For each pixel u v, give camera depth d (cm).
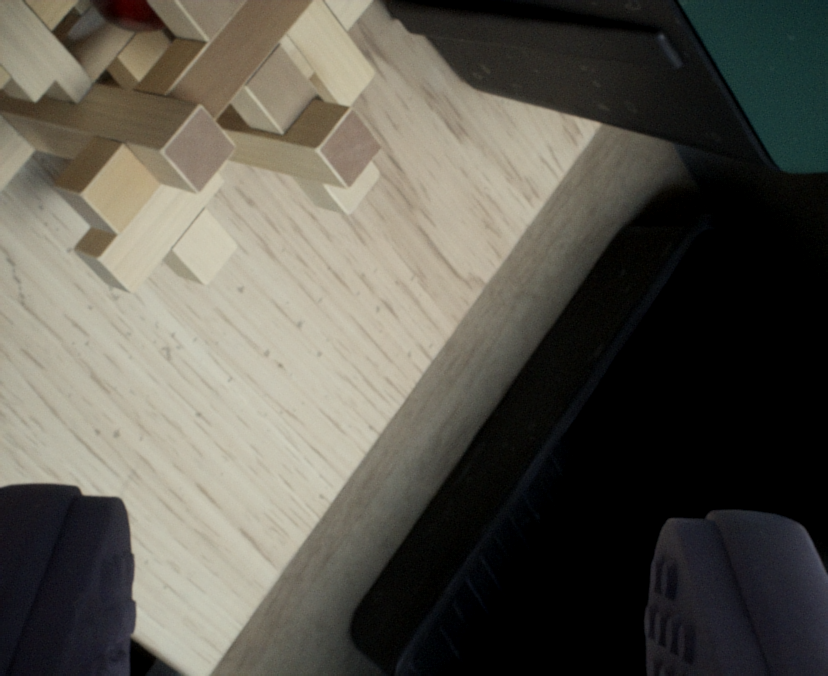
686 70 36.2
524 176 48.0
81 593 10.7
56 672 9.8
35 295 37.9
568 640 99.6
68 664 10.1
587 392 91.3
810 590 11.3
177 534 42.6
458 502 92.4
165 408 41.3
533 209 48.6
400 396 46.8
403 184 44.9
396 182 44.7
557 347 95.7
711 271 100.2
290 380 43.9
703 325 106.7
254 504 44.1
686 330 106.0
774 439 115.6
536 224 94.4
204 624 44.0
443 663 90.9
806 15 32.2
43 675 9.8
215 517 43.3
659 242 96.0
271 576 45.2
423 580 90.1
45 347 38.5
